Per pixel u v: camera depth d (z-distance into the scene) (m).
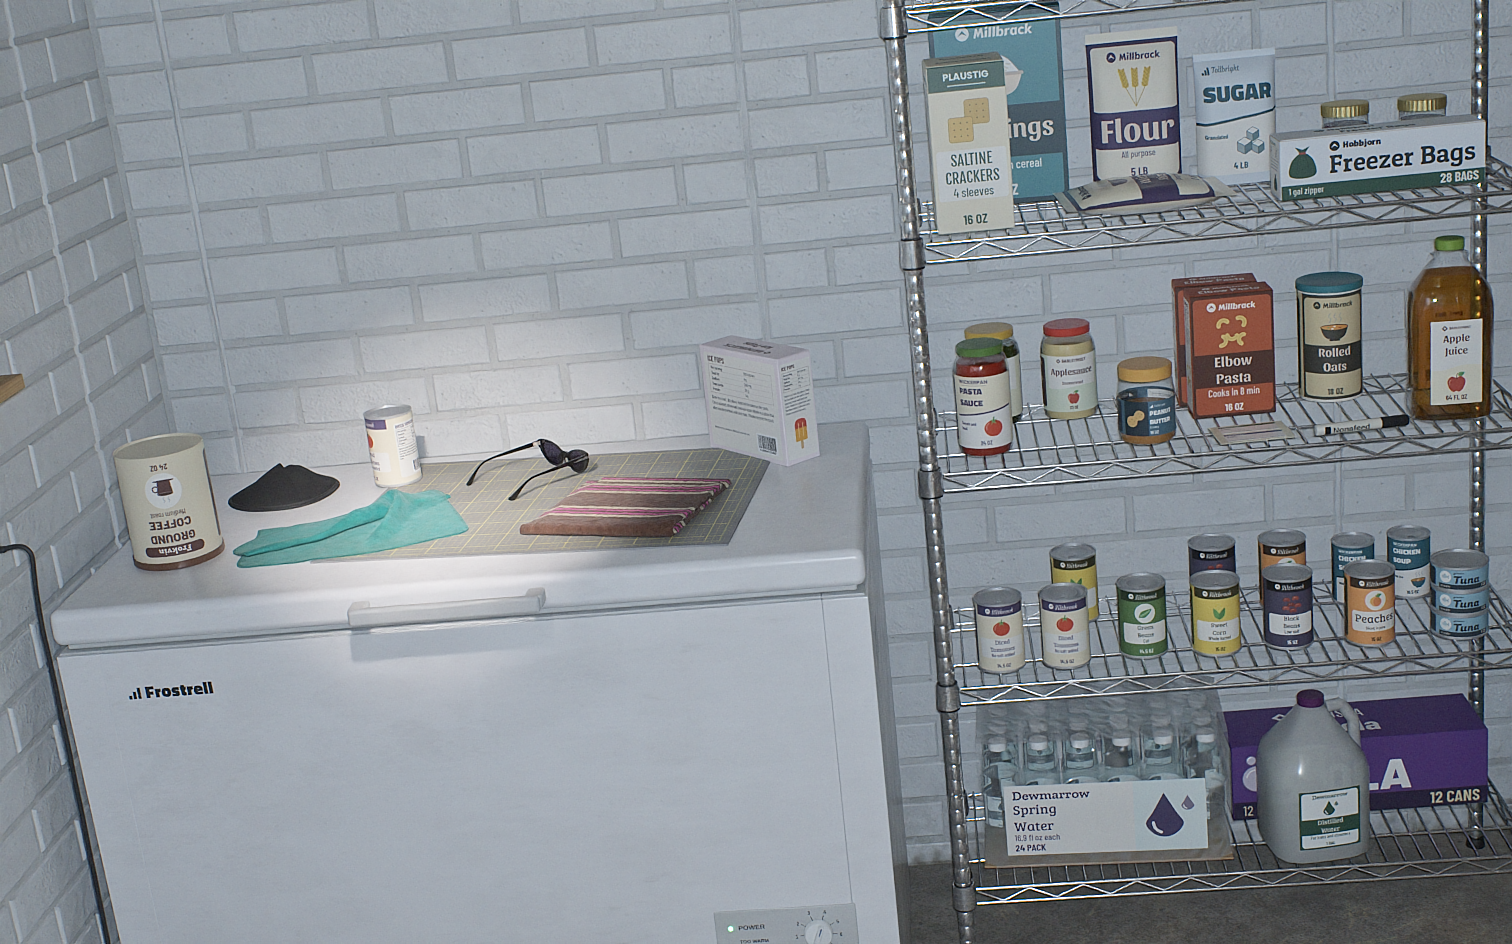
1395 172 2.830
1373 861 3.417
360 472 3.232
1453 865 3.096
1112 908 3.361
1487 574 3.005
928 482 2.946
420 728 2.757
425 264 3.284
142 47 3.204
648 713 2.729
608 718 2.735
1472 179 2.830
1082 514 3.345
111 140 3.256
